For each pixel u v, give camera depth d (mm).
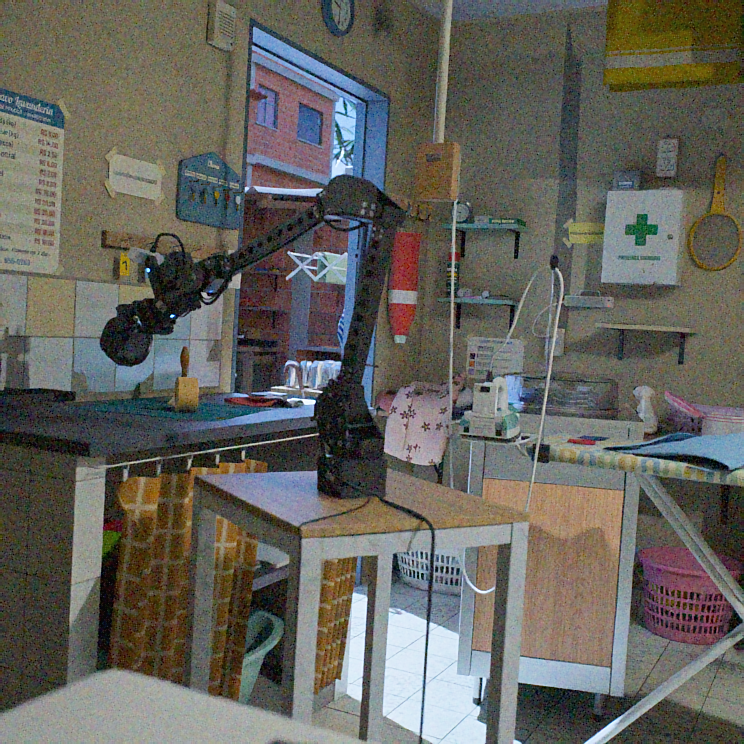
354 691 2850
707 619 3597
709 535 3809
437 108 2226
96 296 2481
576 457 2064
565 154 4056
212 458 2957
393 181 4008
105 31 2447
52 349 2359
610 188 3972
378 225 1641
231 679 2234
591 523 2665
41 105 2271
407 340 4253
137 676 744
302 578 1390
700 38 3050
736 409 3666
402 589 3982
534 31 4116
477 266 4257
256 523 1529
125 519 1839
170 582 1965
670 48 3095
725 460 1912
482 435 2201
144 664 1966
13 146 2206
